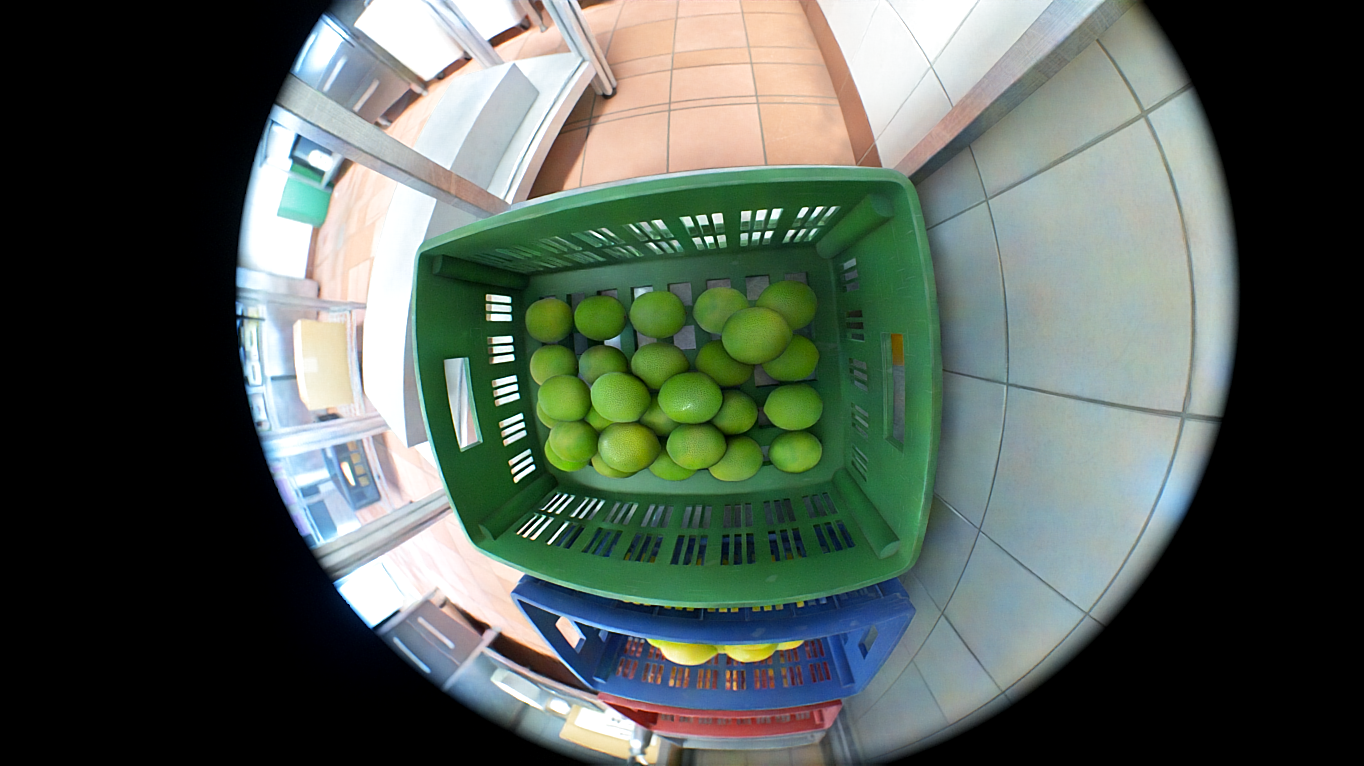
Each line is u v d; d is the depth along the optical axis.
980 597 0.124
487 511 0.159
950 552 0.217
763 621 0.138
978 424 0.239
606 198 0.148
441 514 0.233
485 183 0.367
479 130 0.306
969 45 0.167
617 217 0.173
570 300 0.310
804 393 0.255
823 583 0.131
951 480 0.266
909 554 0.126
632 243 0.235
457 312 0.192
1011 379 0.198
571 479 0.278
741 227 0.232
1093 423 0.091
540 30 0.591
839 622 0.124
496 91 0.300
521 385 0.275
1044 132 0.127
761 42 0.578
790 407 0.247
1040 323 0.166
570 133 0.549
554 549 0.156
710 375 0.253
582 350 0.307
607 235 0.208
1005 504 0.163
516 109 0.364
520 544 0.147
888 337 0.202
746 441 0.257
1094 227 0.101
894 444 0.180
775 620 0.138
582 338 0.308
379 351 0.248
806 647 0.230
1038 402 0.158
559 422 0.236
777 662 0.182
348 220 0.548
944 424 0.304
